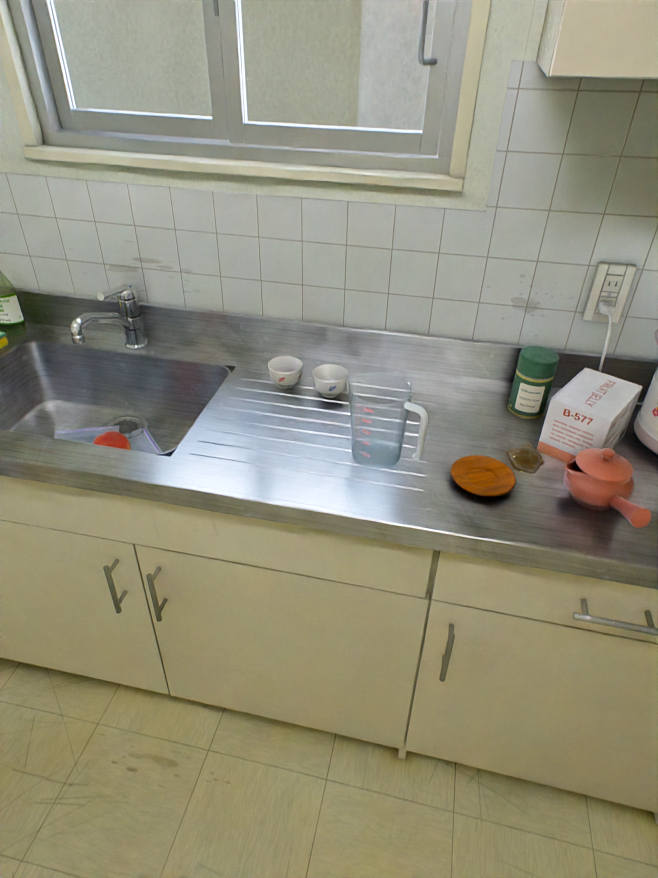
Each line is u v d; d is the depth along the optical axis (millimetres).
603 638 1058
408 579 1084
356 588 1131
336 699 1365
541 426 1232
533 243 1205
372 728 1401
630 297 1224
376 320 1377
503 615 1082
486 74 1068
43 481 1124
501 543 958
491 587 1048
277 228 1305
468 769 1469
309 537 1079
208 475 1087
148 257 1416
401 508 1023
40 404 1574
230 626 1295
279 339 1449
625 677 1102
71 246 1446
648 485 1084
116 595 1254
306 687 1365
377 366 1429
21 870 1294
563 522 1001
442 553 1028
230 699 1472
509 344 1335
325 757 1485
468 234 1223
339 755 1490
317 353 1448
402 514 1011
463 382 1373
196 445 1161
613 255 1186
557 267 1221
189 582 1237
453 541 979
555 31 805
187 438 1179
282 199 1267
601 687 1134
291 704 1421
